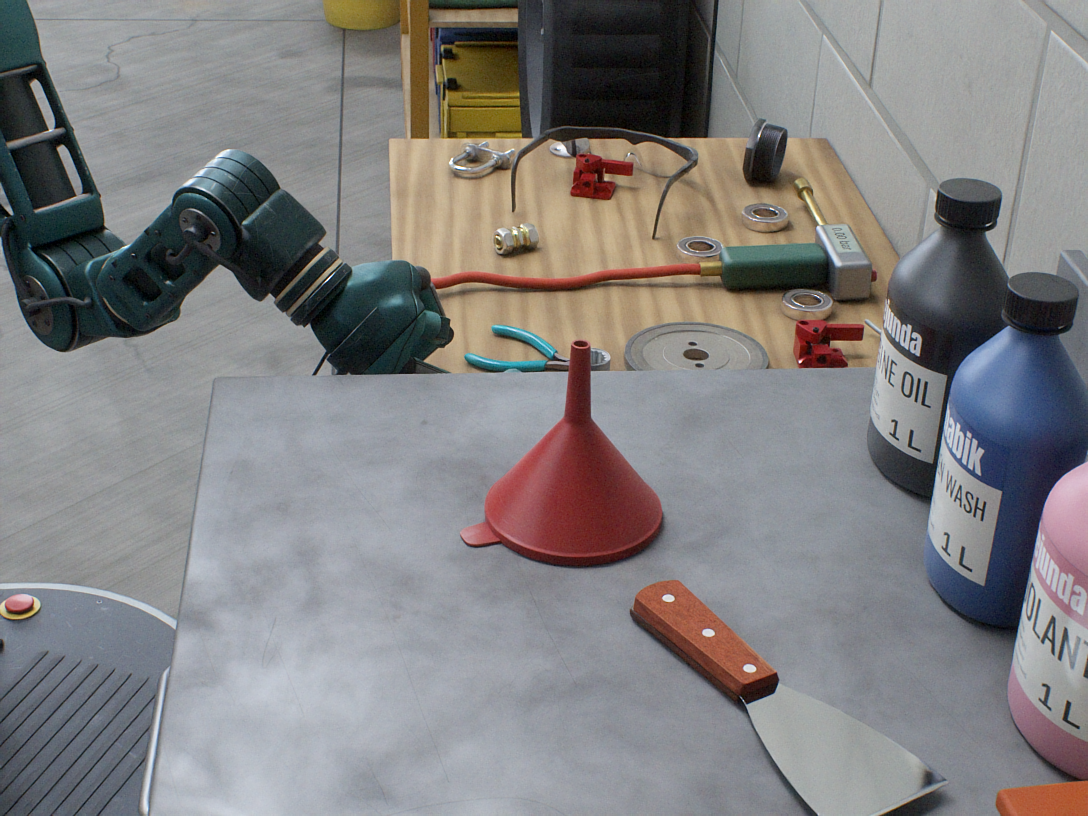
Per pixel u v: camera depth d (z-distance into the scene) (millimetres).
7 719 1949
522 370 1520
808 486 1190
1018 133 1435
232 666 1003
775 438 1244
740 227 1806
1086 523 895
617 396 1288
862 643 1042
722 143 2008
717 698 993
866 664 1024
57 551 2664
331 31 4842
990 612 1050
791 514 1160
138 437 2958
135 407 3043
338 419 1246
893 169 1783
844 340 1562
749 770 942
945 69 1616
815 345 1541
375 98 4399
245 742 948
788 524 1149
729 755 952
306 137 4157
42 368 3151
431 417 1253
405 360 1332
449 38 3731
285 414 1250
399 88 4467
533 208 1831
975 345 1116
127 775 1876
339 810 905
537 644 1030
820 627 1054
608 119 2704
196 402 3065
